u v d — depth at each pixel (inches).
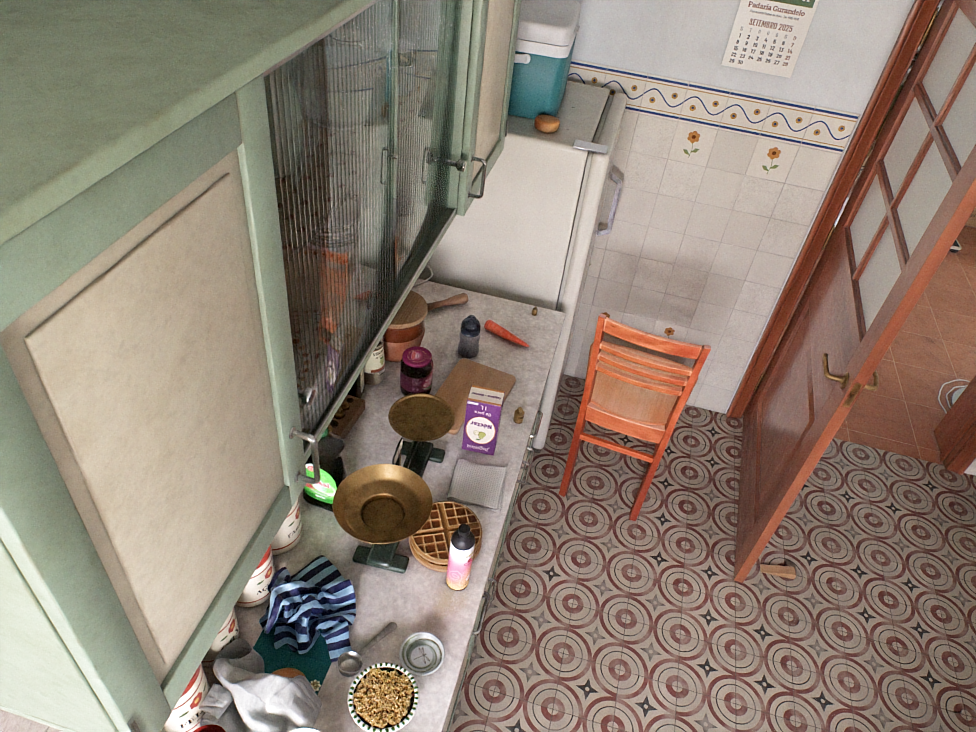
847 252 98.32
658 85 102.19
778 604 106.75
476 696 92.06
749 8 93.10
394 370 85.65
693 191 110.79
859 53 93.43
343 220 64.04
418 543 66.16
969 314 172.41
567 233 93.19
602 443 111.89
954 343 162.58
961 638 105.50
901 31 90.27
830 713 95.02
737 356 128.00
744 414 137.48
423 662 58.95
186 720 51.63
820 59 95.03
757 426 122.49
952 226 67.56
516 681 94.05
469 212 94.86
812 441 89.81
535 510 115.32
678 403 102.17
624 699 93.70
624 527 114.55
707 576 109.20
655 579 107.91
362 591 63.56
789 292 116.81
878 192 94.51
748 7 93.06
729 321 123.84
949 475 130.71
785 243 112.33
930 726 95.02
